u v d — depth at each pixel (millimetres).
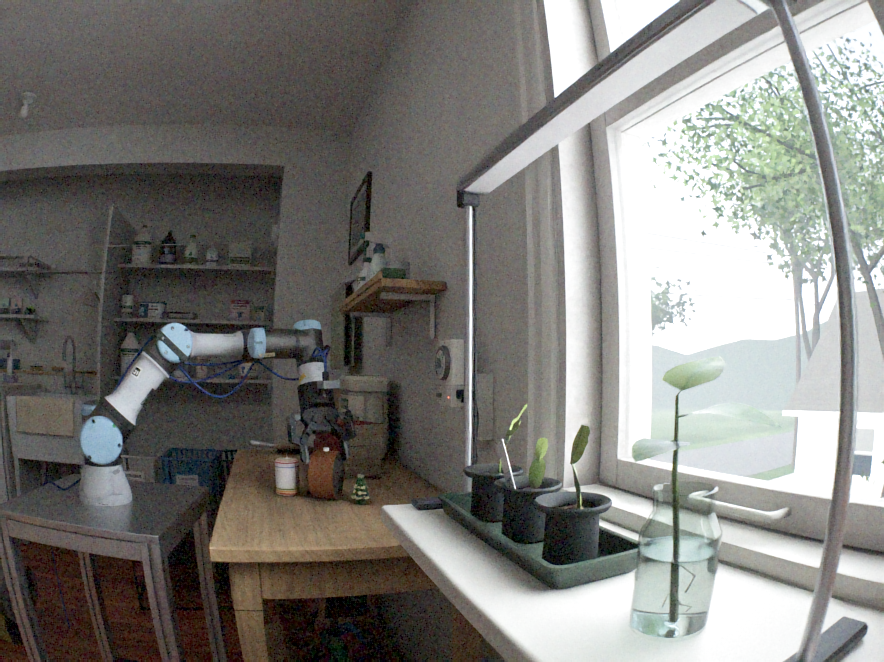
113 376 2675
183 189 3172
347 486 1159
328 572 758
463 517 586
